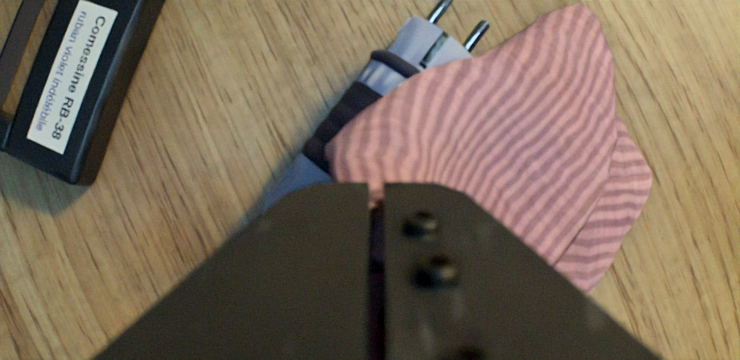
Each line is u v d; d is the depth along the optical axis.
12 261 0.213
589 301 0.082
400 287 0.086
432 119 0.163
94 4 0.194
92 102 0.195
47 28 0.195
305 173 0.186
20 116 0.195
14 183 0.213
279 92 0.213
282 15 0.213
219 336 0.075
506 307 0.081
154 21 0.209
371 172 0.140
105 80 0.195
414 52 0.184
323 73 0.213
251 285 0.087
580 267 0.198
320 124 0.193
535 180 0.193
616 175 0.202
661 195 0.212
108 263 0.213
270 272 0.090
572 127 0.193
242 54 0.213
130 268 0.213
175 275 0.213
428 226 0.098
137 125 0.213
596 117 0.198
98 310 0.213
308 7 0.213
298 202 0.112
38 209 0.213
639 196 0.202
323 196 0.115
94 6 0.194
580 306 0.081
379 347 0.171
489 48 0.212
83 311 0.213
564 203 0.197
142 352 0.072
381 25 0.213
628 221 0.200
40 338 0.213
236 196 0.213
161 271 0.213
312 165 0.186
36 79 0.195
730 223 0.212
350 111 0.185
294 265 0.092
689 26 0.212
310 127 0.213
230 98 0.213
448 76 0.169
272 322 0.078
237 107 0.213
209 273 0.090
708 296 0.212
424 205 0.111
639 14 0.212
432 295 0.084
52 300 0.213
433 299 0.083
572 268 0.198
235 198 0.213
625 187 0.201
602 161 0.199
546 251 0.196
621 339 0.074
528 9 0.212
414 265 0.091
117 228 0.213
